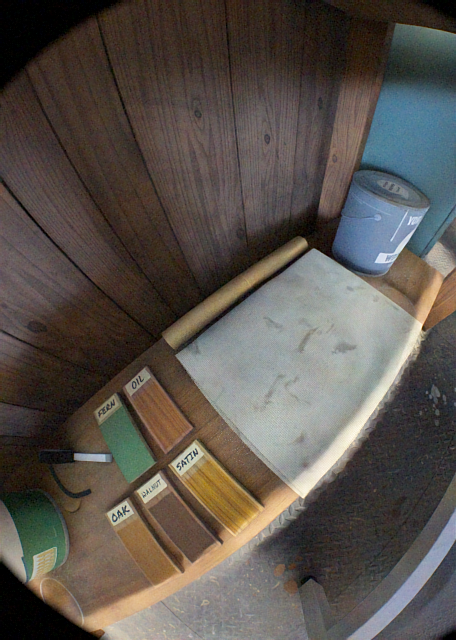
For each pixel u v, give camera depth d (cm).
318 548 31.0
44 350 26.6
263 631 18.6
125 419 27.2
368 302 36.1
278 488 24.2
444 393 48.4
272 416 26.6
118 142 17.7
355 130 34.8
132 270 33.7
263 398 27.8
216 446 27.1
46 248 19.1
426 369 52.5
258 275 39.0
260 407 27.2
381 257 38.1
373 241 35.3
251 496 22.8
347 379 29.0
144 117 17.4
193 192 32.1
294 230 66.1
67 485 20.9
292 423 26.1
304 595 21.8
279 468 23.1
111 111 14.1
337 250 44.9
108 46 7.6
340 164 44.5
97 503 20.5
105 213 23.3
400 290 42.2
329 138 43.6
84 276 26.6
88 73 8.8
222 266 53.0
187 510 21.2
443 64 15.7
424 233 48.2
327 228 53.0
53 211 17.1
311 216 67.3
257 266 39.3
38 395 29.1
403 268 46.0
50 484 20.2
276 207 51.4
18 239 15.1
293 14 13.1
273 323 33.8
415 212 27.7
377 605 12.5
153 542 18.0
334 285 38.1
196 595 23.5
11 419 24.5
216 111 23.0
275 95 26.0
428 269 46.4
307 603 19.4
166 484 22.8
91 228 23.0
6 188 10.6
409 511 33.5
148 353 34.4
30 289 19.8
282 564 29.0
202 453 25.5
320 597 20.4
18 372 23.2
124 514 19.6
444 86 19.2
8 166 9.3
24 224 14.8
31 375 26.0
